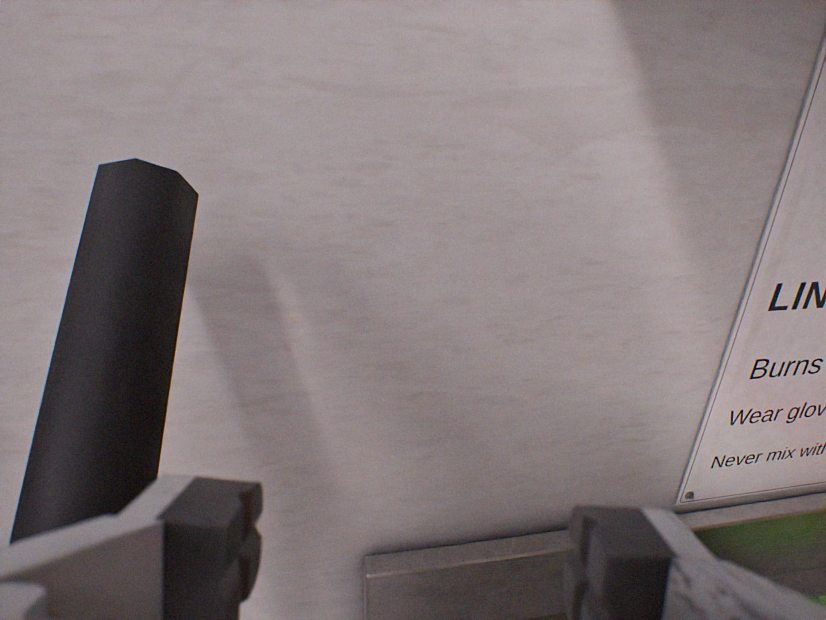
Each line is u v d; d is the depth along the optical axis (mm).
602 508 87
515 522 340
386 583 312
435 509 322
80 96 199
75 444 134
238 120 212
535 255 262
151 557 72
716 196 267
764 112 252
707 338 305
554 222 257
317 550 319
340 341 262
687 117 246
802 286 299
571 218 257
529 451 316
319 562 323
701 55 235
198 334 247
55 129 202
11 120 198
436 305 264
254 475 287
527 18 216
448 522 329
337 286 250
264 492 293
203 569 74
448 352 277
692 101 244
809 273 296
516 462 318
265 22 200
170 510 76
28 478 133
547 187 248
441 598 327
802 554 382
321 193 231
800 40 240
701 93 243
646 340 297
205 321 245
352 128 222
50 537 66
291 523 306
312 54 207
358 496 307
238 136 215
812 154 264
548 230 258
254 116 213
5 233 214
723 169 261
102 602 67
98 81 198
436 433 298
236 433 274
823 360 327
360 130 223
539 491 332
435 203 242
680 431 333
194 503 79
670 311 292
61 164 207
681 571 71
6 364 236
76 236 219
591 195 254
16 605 53
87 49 193
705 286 289
